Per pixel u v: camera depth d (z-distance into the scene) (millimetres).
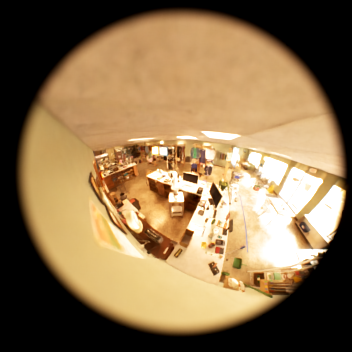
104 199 461
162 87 106
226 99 130
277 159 2539
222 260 476
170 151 5402
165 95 144
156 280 87
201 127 625
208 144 6891
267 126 178
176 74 68
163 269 238
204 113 278
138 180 4262
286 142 204
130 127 460
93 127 199
